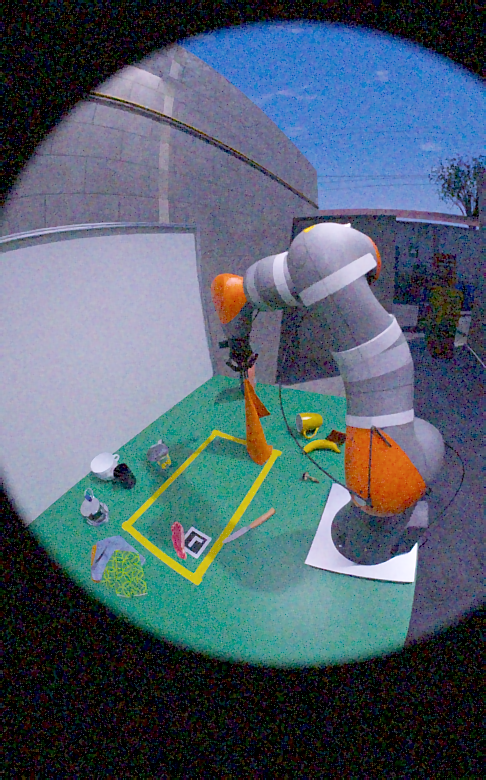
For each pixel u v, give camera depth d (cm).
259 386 140.5
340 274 31.7
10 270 34.0
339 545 49.2
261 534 54.9
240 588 37.5
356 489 32.9
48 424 51.1
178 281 115.1
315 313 36.4
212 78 95.7
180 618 25.2
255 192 195.6
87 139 48.7
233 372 202.1
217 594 34.8
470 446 159.9
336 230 33.3
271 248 244.7
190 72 76.4
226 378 150.6
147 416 101.3
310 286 33.8
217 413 114.8
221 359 183.7
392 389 33.4
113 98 45.5
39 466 43.5
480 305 325.7
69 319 60.7
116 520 49.7
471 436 170.9
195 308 131.2
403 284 834.6
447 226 681.7
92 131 48.6
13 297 37.2
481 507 102.5
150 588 31.4
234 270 186.5
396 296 858.1
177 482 71.5
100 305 73.6
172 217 115.1
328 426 103.9
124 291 84.2
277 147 218.1
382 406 33.3
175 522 54.6
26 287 41.6
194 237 120.2
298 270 34.1
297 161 280.4
